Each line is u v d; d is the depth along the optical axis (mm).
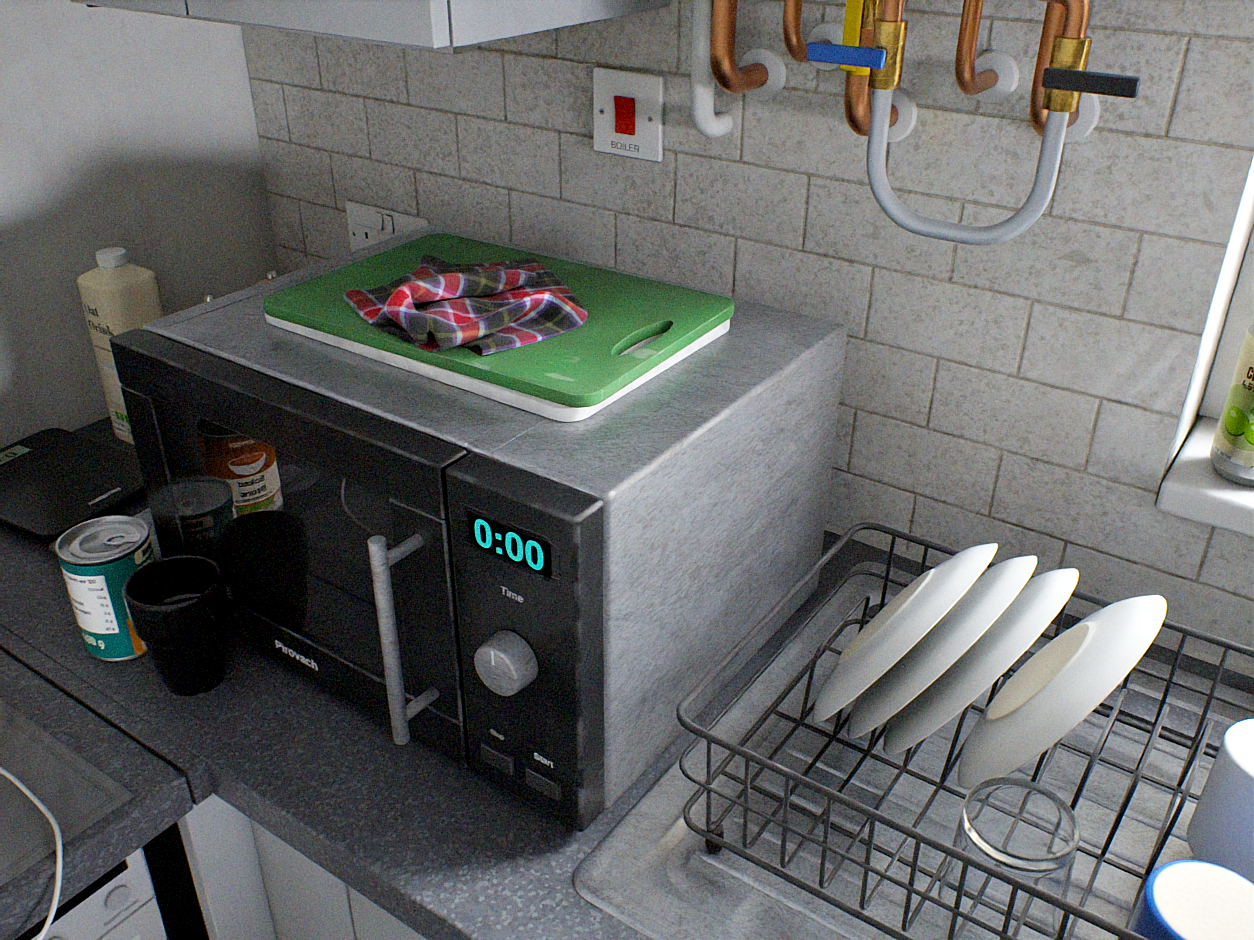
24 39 1212
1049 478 1033
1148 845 832
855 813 858
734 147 1083
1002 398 1028
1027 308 980
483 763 851
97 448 1316
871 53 783
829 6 973
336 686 936
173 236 1432
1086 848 800
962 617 790
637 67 1110
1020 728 758
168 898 1768
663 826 837
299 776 883
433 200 1350
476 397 820
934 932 764
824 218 1058
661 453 748
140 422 946
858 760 907
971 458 1071
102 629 984
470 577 764
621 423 785
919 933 764
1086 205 916
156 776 882
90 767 888
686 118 1101
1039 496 1046
